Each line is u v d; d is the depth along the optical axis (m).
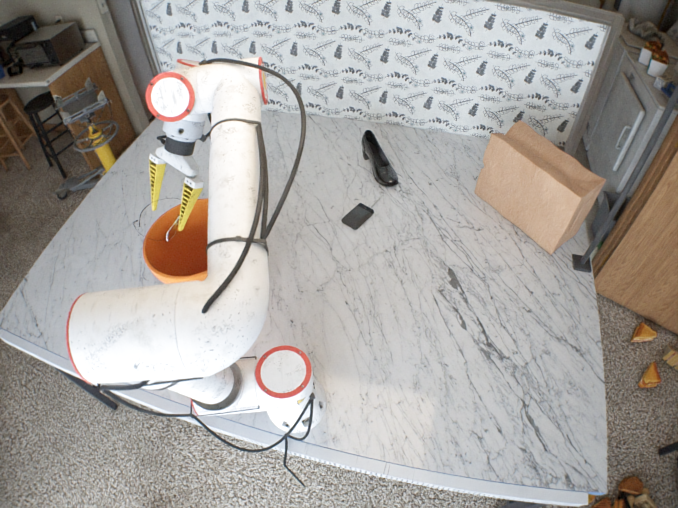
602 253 2.046
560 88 1.366
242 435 0.926
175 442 1.703
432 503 1.526
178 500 1.536
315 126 1.710
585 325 1.076
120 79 2.808
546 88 1.385
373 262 1.243
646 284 1.874
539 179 1.141
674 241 1.623
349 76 1.571
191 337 0.417
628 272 1.907
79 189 2.764
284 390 0.783
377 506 1.529
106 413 1.778
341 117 1.736
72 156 3.152
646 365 1.839
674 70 2.102
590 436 0.877
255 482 1.599
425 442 0.903
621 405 1.722
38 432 1.687
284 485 1.592
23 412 1.748
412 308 1.137
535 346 1.045
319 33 1.454
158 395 0.985
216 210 0.500
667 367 1.818
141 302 0.431
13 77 2.329
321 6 1.366
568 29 1.191
